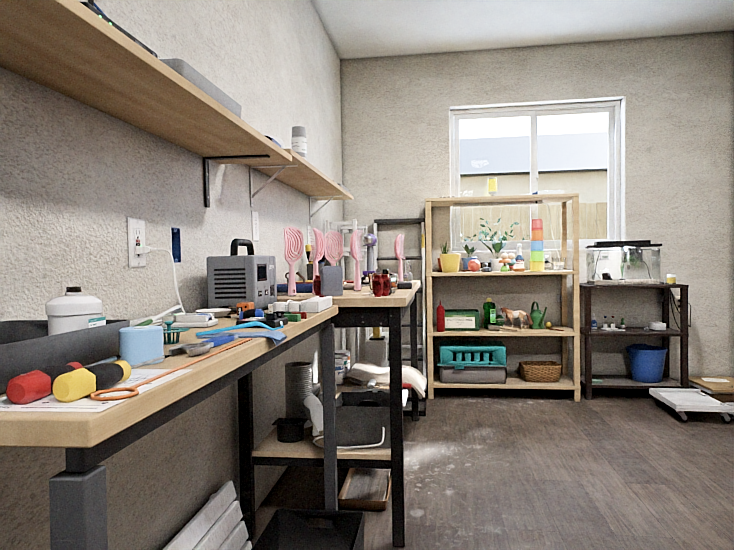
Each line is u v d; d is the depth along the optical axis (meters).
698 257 3.851
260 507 2.129
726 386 3.527
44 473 0.988
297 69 2.834
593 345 3.958
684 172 3.843
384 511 2.074
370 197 4.124
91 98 1.071
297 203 2.790
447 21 3.503
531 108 4.043
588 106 3.995
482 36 3.749
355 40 3.772
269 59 2.355
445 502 2.142
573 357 3.617
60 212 1.036
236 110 1.311
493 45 3.910
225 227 1.834
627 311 3.921
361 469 2.463
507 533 1.897
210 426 1.694
